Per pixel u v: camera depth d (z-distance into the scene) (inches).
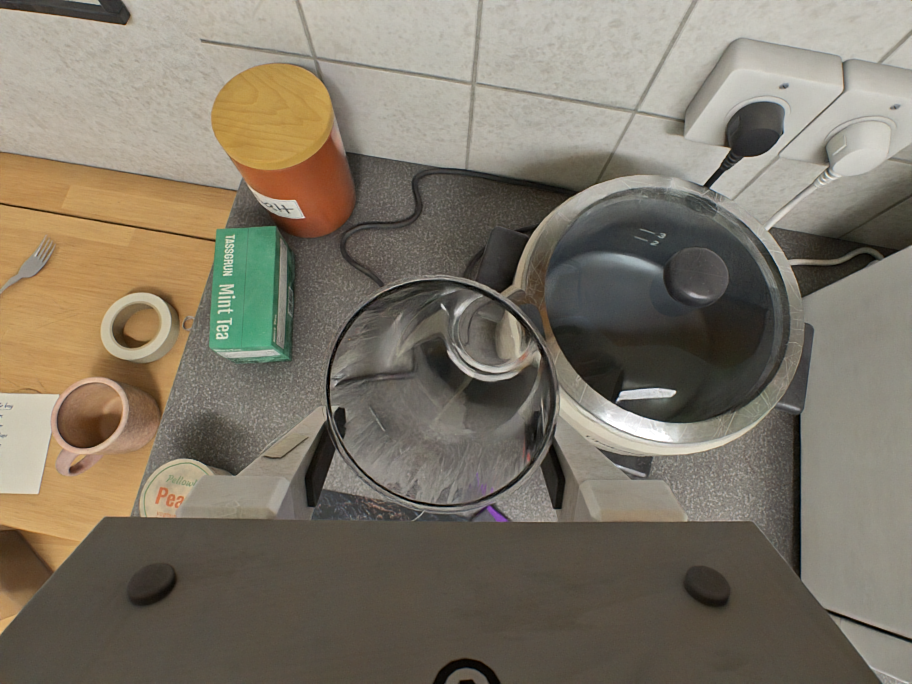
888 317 16.38
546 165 21.51
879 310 16.80
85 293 27.53
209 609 2.56
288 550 2.95
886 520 15.09
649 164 20.19
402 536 3.09
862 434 16.60
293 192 18.10
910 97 13.70
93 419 25.01
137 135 25.61
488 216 22.46
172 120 23.77
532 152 20.83
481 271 16.09
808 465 18.85
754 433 20.17
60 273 27.80
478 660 2.34
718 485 19.57
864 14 12.76
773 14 13.26
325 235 21.99
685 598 2.71
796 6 12.93
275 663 2.30
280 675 2.25
